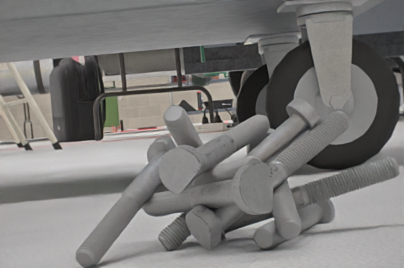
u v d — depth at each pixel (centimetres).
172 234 42.9
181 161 39.6
